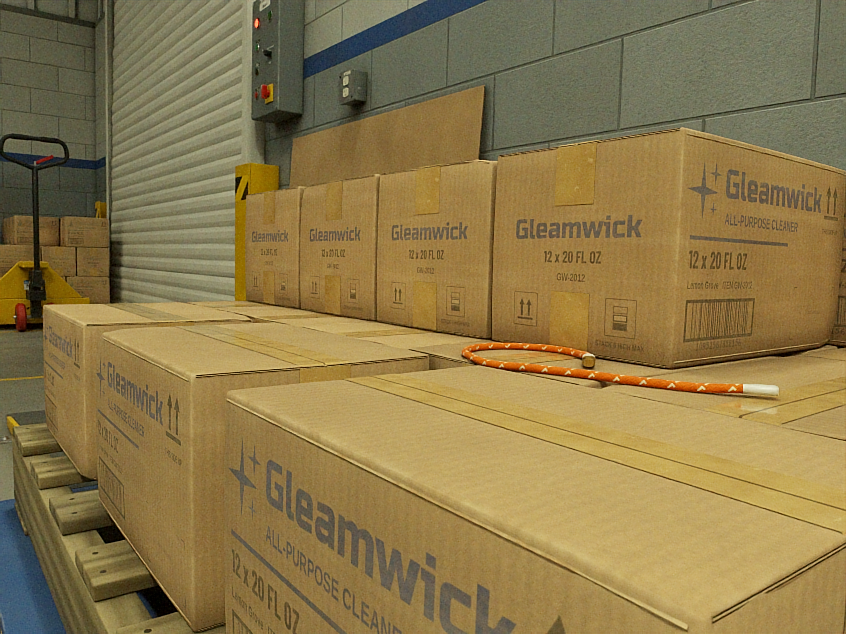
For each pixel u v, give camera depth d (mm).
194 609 508
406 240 859
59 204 5522
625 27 1436
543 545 215
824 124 1127
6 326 4359
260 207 1219
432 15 1963
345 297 987
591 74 1513
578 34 1538
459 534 247
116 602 585
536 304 683
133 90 4467
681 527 226
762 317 655
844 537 223
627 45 1434
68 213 5569
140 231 4370
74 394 866
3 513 1080
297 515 353
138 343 644
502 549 230
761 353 661
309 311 1078
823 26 1121
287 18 2551
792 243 681
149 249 4193
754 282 638
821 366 613
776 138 1191
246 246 1277
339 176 2364
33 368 2895
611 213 606
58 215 5525
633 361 594
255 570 402
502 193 719
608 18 1470
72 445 894
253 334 748
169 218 3850
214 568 514
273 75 2581
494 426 360
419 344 708
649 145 573
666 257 563
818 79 1131
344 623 316
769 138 1201
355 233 959
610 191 606
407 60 2069
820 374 566
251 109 2874
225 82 3144
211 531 510
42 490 853
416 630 270
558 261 658
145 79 4270
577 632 204
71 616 681
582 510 239
